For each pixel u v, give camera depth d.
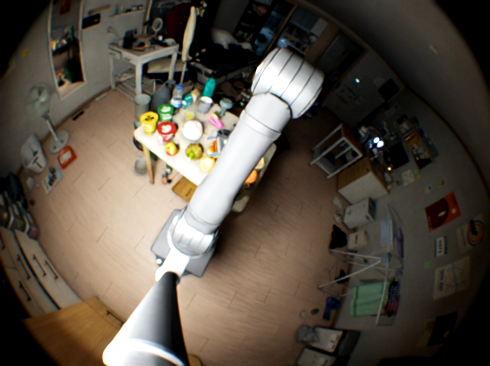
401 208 1.560
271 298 1.334
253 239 1.565
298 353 1.057
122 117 1.557
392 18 0.488
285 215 1.841
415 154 1.482
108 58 1.227
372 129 1.720
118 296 0.842
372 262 1.550
